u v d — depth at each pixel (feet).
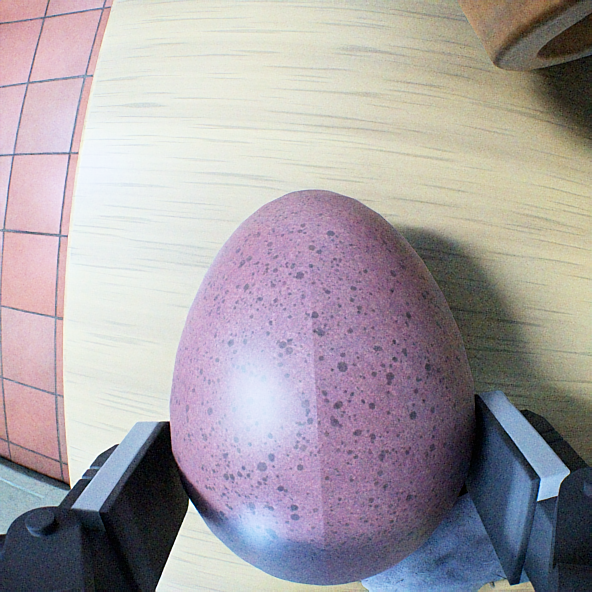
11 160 3.559
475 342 0.394
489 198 0.381
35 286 3.632
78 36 3.386
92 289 0.427
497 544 0.233
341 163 0.392
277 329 0.234
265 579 0.440
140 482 0.251
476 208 0.383
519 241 0.381
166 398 0.429
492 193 0.380
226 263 0.271
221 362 0.241
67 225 3.544
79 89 3.428
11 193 3.584
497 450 0.244
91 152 0.415
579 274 0.377
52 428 3.755
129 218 0.416
